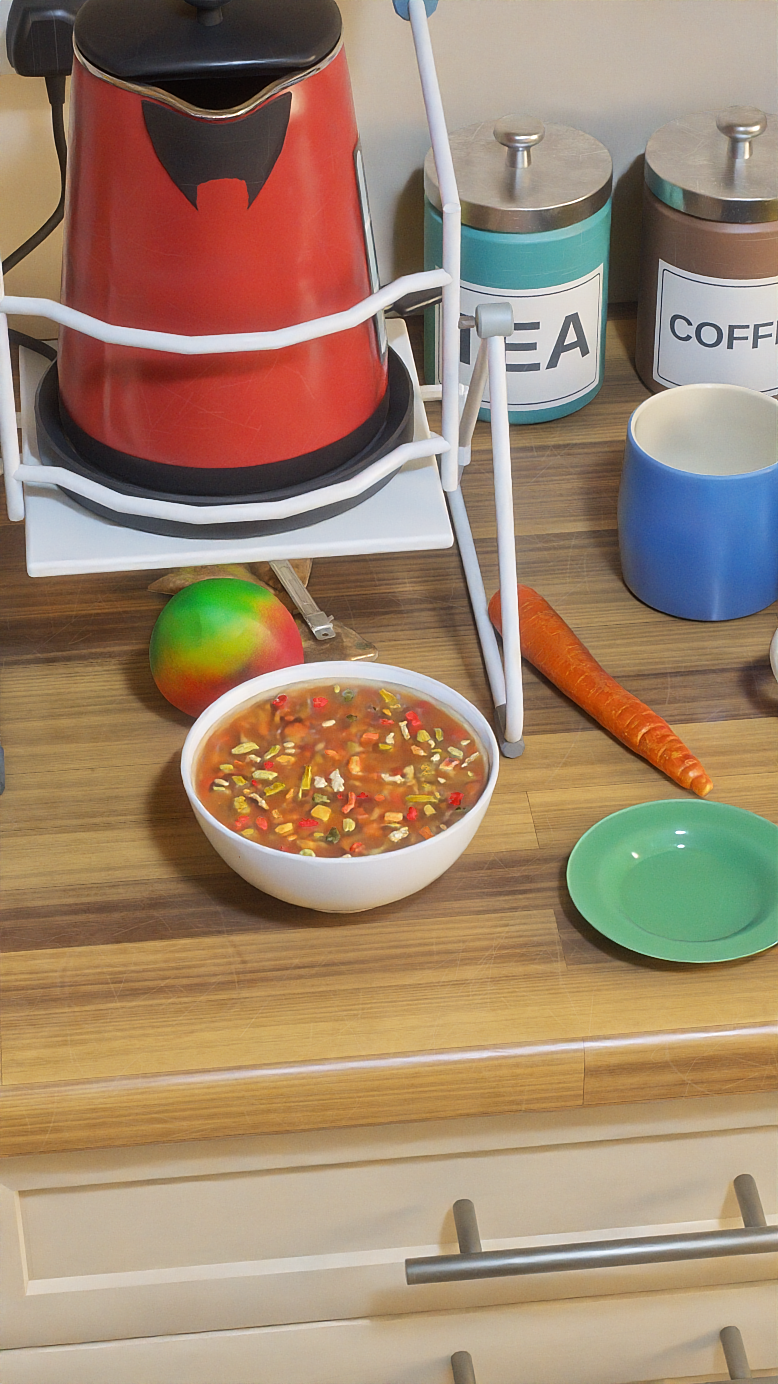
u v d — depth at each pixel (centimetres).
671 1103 138.4
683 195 164.1
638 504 154.1
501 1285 144.5
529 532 162.8
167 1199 139.5
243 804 136.4
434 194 164.8
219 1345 144.8
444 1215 142.1
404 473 148.5
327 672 143.4
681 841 142.2
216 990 135.7
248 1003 135.1
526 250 163.7
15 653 154.8
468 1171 140.6
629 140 174.6
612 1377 149.4
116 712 151.1
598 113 173.3
